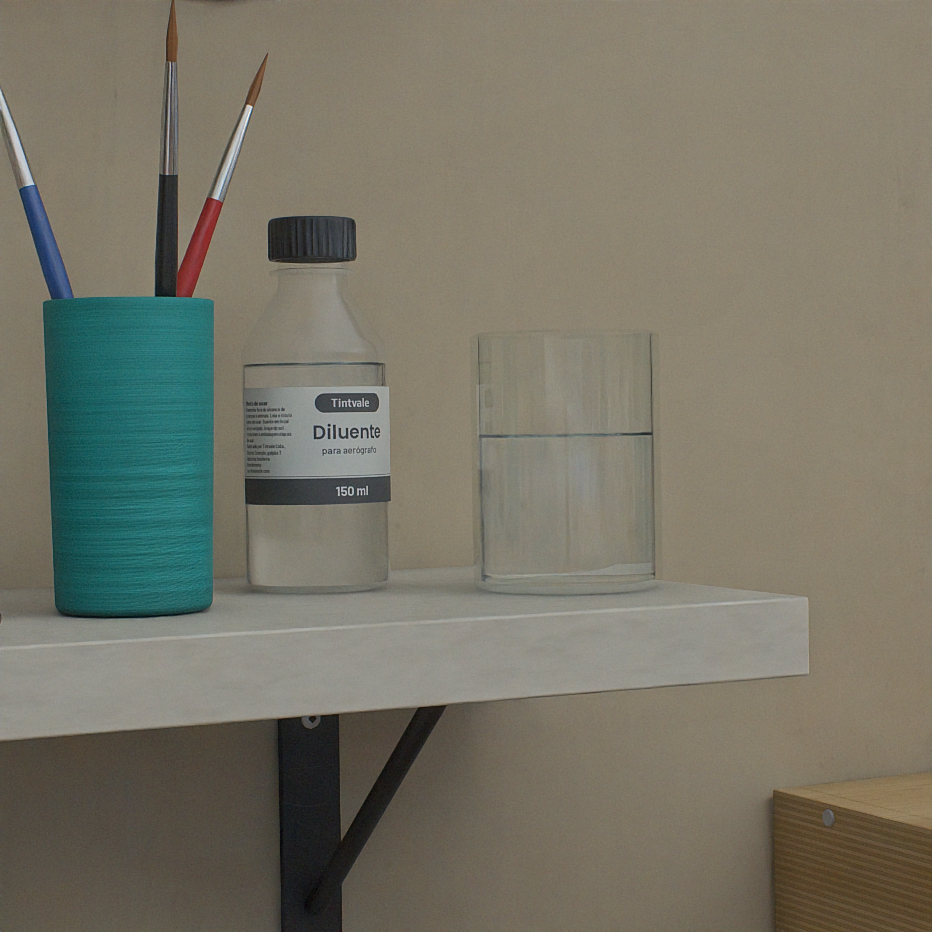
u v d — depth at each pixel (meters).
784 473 0.925
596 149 0.882
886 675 0.950
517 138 0.866
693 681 0.668
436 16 0.849
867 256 0.943
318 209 0.827
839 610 0.938
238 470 0.814
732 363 0.912
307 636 0.611
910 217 0.953
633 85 0.889
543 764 0.873
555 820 0.876
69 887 0.786
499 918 0.865
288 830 0.818
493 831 0.863
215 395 0.809
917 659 0.957
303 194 0.825
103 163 0.789
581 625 0.650
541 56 0.870
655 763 0.897
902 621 0.953
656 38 0.894
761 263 0.918
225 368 0.811
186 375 0.653
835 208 0.935
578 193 0.878
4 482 0.774
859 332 0.942
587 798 0.883
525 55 0.867
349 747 0.835
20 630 0.616
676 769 0.902
